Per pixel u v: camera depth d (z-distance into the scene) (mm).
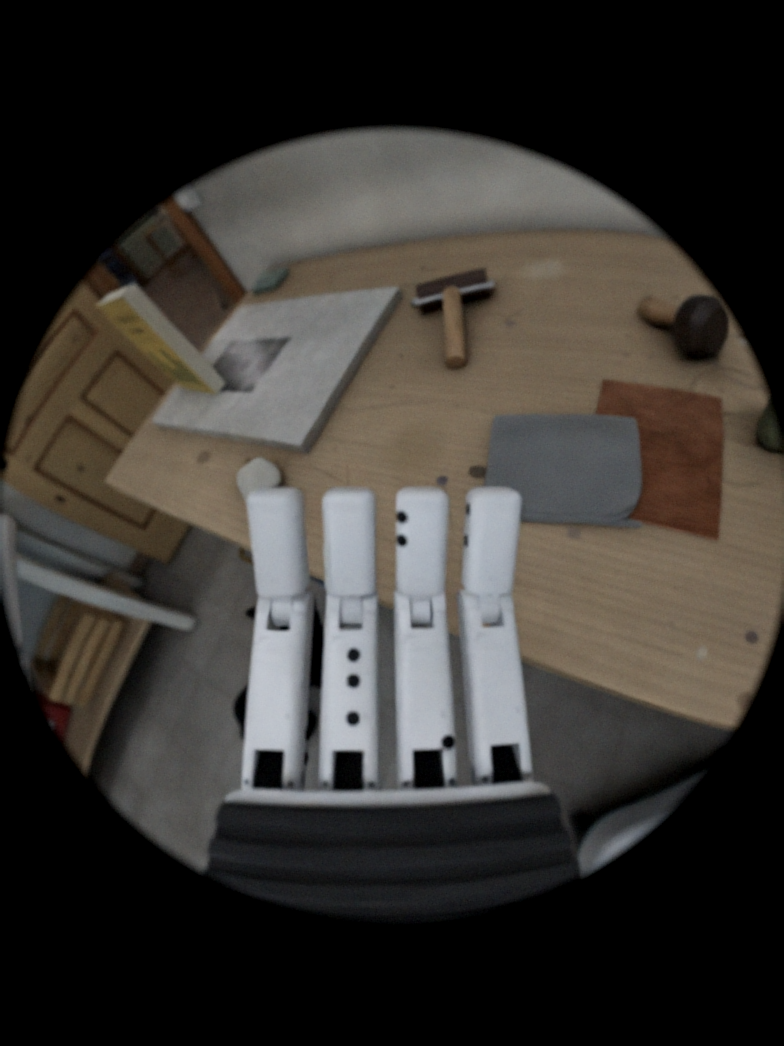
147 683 1502
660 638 240
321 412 452
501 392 389
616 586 266
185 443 569
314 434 451
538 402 366
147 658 1566
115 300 412
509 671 91
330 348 506
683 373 322
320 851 58
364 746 83
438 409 409
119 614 1446
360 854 58
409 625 95
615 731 890
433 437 393
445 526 93
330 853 58
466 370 422
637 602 256
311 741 1158
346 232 662
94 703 1280
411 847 59
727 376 303
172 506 505
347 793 71
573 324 399
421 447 393
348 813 64
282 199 630
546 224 507
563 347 388
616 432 303
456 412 398
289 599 98
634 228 441
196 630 1536
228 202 666
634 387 333
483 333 441
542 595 283
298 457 454
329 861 56
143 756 1341
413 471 382
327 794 71
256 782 79
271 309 642
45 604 1426
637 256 418
